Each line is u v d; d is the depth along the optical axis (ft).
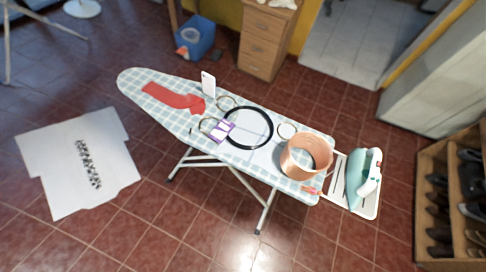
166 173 5.941
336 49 9.551
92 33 8.356
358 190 2.883
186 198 5.659
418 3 11.585
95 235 5.080
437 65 5.822
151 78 3.780
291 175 3.030
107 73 7.494
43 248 4.909
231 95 3.788
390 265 5.433
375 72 9.011
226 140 3.310
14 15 8.060
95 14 8.829
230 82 7.937
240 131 3.423
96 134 6.311
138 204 5.476
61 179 5.613
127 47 8.225
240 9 8.356
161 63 8.026
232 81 7.973
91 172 5.766
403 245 5.699
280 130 3.515
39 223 5.126
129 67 7.746
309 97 7.970
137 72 3.812
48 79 7.097
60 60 7.533
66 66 7.437
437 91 6.133
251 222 5.528
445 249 5.101
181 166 5.822
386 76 8.130
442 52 5.940
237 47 8.880
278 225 5.565
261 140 3.379
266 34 6.600
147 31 8.803
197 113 3.504
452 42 5.779
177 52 7.672
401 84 7.150
